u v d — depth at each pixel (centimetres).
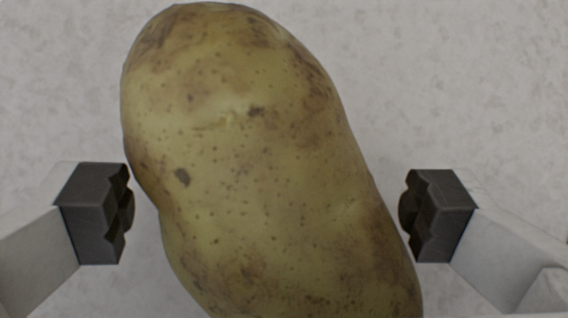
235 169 7.6
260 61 8.1
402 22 13.8
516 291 7.8
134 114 8.1
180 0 13.1
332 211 8.3
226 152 7.6
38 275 7.3
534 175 13.4
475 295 12.5
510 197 13.2
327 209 8.2
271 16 13.4
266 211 7.7
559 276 6.6
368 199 9.3
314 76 8.9
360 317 8.0
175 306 11.5
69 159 11.9
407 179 9.7
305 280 7.7
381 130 13.1
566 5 14.7
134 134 8.2
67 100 12.2
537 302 6.7
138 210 11.9
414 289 9.1
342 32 13.5
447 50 13.9
